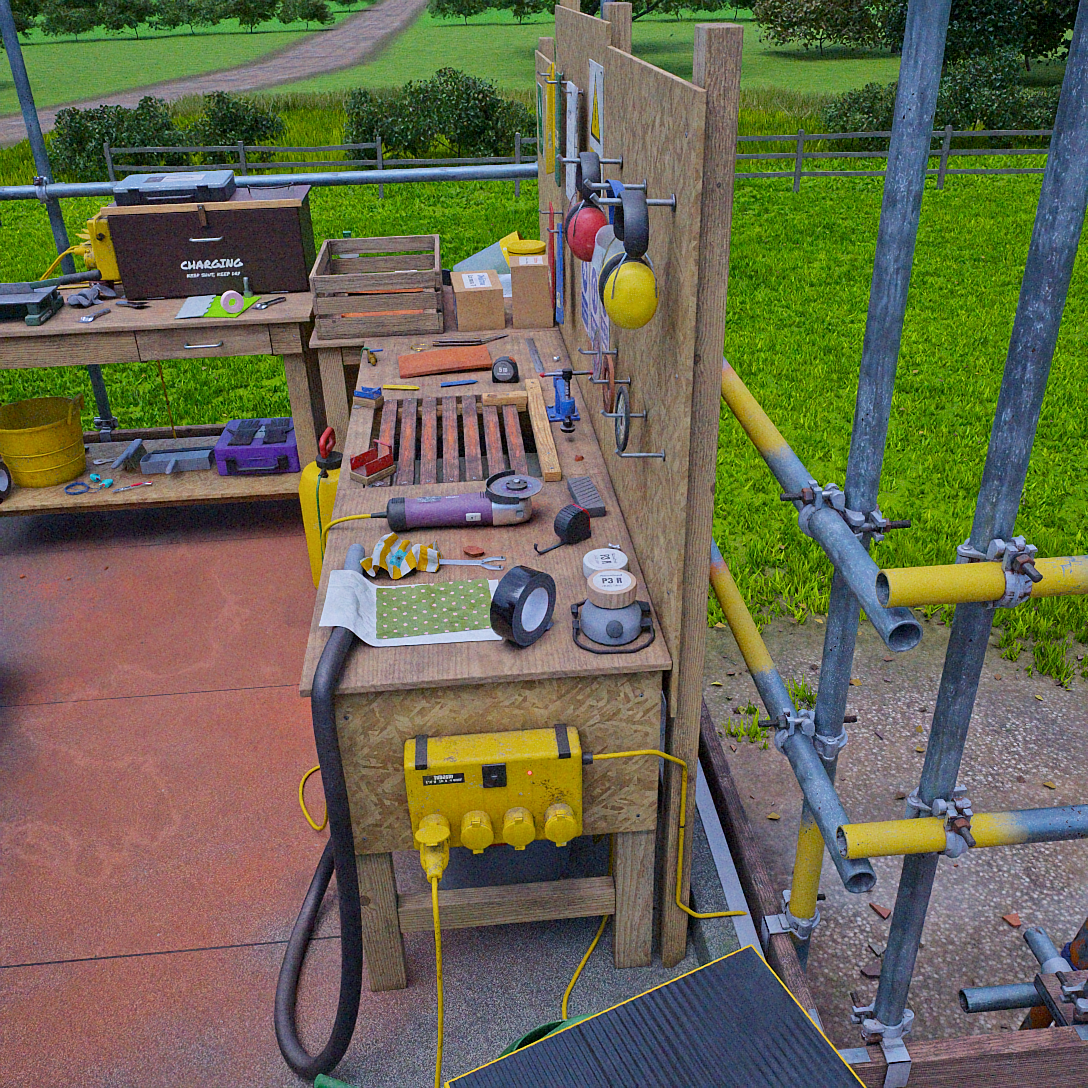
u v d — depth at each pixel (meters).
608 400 1.957
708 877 2.155
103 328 3.286
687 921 2.075
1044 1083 1.817
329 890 2.348
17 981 2.155
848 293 14.874
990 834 1.473
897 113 1.275
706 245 1.409
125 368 12.901
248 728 2.854
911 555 8.264
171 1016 2.074
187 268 3.487
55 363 3.343
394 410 2.733
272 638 3.238
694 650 1.744
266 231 3.451
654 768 1.862
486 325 3.301
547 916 2.051
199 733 2.841
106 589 3.520
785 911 2.007
